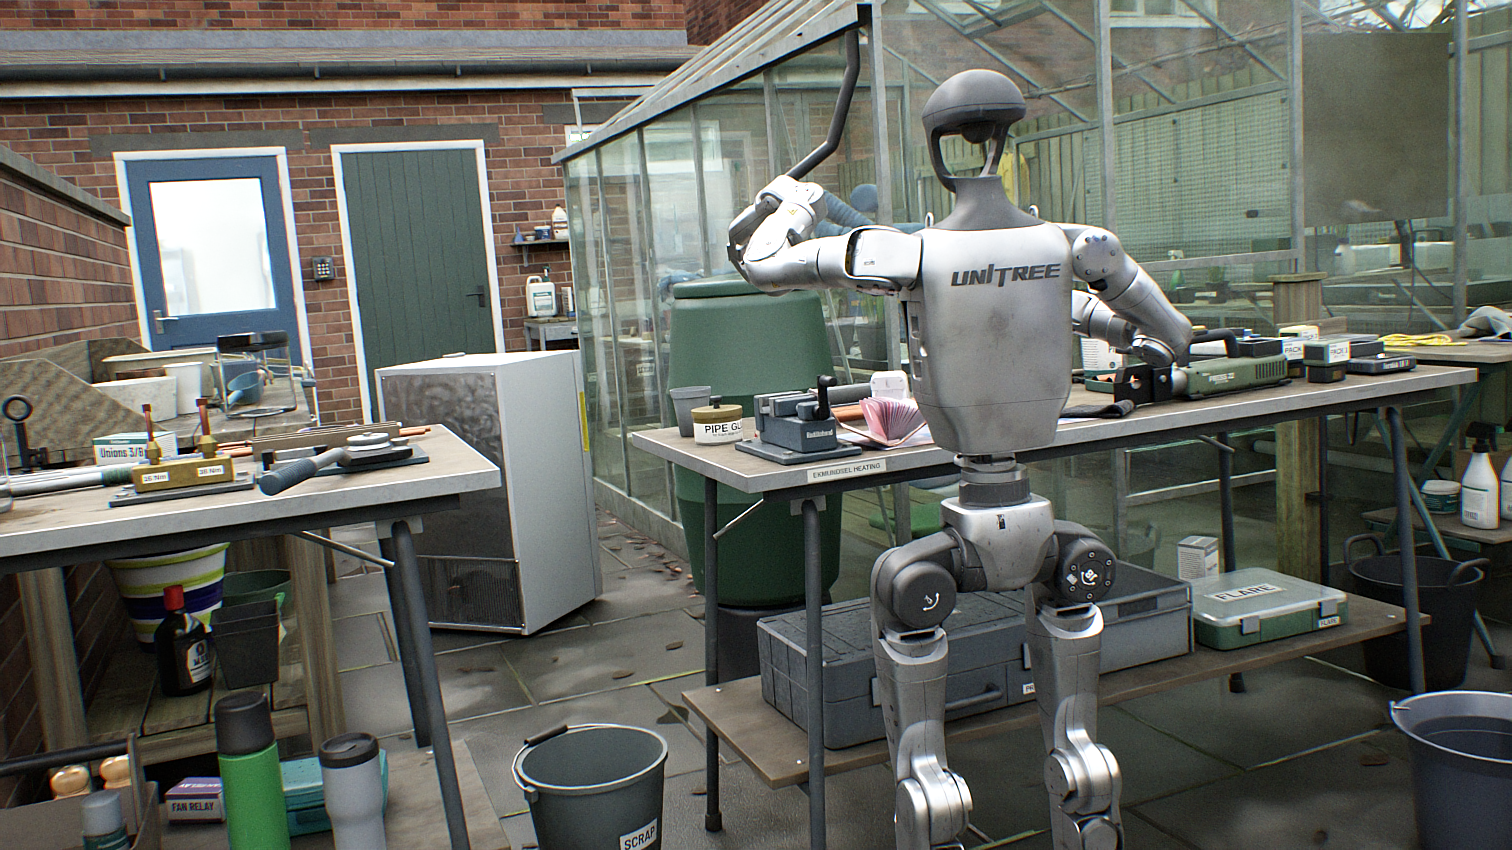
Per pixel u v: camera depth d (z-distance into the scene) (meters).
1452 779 1.958
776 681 2.119
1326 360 2.186
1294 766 2.417
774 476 1.723
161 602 2.733
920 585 1.524
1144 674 2.173
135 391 2.525
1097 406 2.045
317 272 7.899
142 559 2.688
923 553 1.544
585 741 2.246
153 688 2.551
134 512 1.447
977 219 1.475
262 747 1.616
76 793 1.773
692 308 2.727
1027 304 1.484
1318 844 2.110
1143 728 2.658
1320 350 2.190
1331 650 3.049
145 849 1.617
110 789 1.740
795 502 1.832
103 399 2.178
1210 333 2.139
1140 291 1.568
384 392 3.730
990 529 1.522
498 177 8.360
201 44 10.501
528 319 8.291
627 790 2.022
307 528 1.534
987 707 2.049
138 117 7.493
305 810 1.773
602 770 2.251
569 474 3.873
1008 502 1.536
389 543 2.036
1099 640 1.641
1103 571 1.590
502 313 8.461
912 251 1.476
